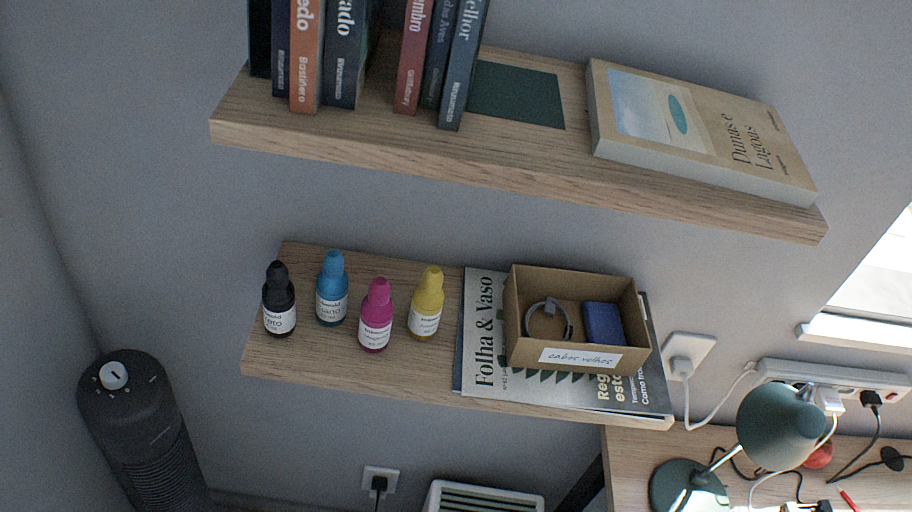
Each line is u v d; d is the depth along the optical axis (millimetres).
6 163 720
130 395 801
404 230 824
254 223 829
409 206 794
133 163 764
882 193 735
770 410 752
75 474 1017
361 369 722
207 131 725
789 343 961
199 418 1231
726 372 1023
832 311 946
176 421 882
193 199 803
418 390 716
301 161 751
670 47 621
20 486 833
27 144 747
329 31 451
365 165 488
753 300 890
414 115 510
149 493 932
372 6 486
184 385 1141
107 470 1158
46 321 875
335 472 1367
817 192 510
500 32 622
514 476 1332
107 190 798
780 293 877
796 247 810
